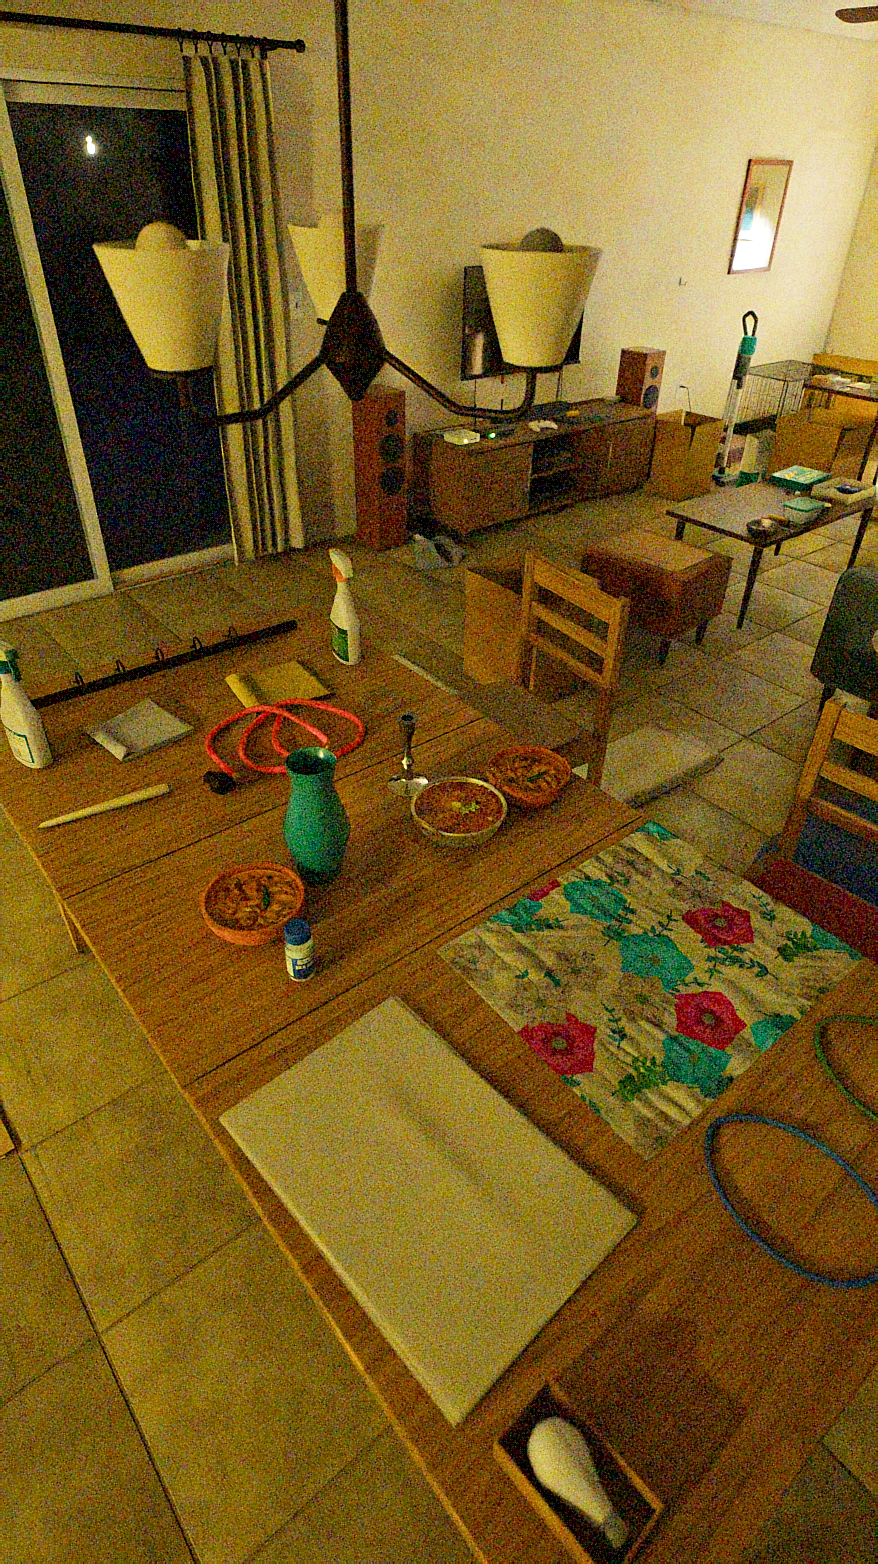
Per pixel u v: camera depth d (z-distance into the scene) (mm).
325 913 1417
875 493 4300
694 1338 912
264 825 1601
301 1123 1100
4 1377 1515
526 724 2378
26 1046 2076
